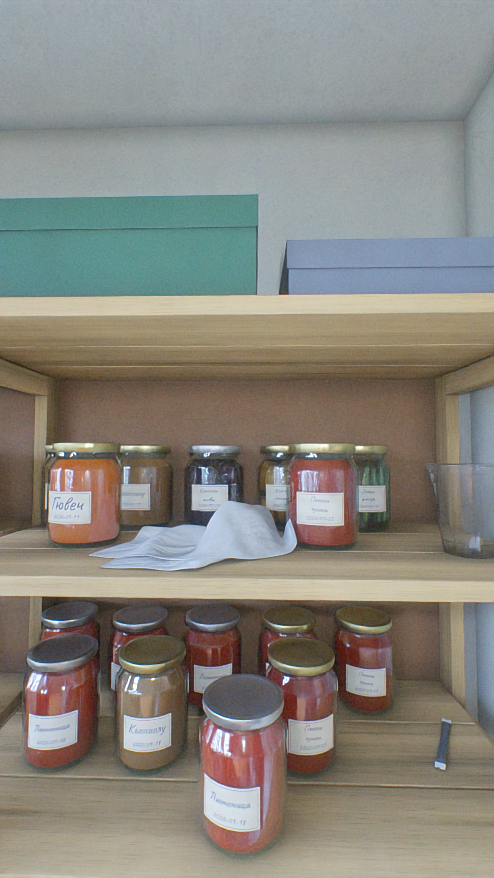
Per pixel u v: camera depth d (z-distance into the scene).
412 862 0.406
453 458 0.711
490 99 0.697
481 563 0.459
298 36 0.631
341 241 0.498
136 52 0.656
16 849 0.418
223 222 0.444
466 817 0.456
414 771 0.523
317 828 0.442
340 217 0.786
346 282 0.497
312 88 0.720
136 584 0.402
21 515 0.774
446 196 0.782
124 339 0.504
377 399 0.764
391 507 0.754
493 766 0.531
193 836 0.433
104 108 0.763
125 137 0.807
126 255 0.448
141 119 0.788
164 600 0.758
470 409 0.760
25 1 0.583
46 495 0.667
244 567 0.439
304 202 0.790
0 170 0.812
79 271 0.449
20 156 0.812
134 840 0.428
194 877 0.391
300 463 0.544
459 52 0.655
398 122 0.792
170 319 0.429
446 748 0.557
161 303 0.415
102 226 0.448
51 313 0.418
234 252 0.444
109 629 0.759
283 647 0.573
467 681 0.738
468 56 0.661
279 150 0.796
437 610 0.743
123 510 0.664
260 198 0.793
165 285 0.445
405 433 0.760
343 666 0.656
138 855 0.412
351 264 0.496
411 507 0.753
